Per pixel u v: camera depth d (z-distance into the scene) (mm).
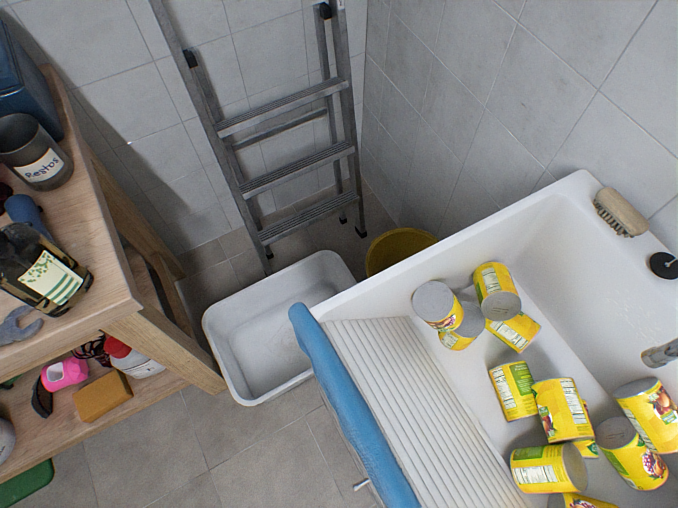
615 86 661
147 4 921
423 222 1507
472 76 943
